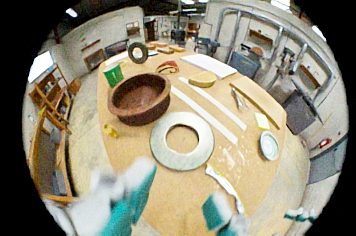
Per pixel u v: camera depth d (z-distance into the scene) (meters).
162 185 0.161
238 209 0.122
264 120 0.263
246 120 0.268
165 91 0.220
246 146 0.218
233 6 0.826
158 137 0.201
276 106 0.314
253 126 0.257
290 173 0.801
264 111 0.284
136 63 0.447
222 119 0.262
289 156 0.993
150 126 0.234
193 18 6.382
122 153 0.187
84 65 2.100
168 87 0.230
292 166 0.869
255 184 0.159
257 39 1.197
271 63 1.332
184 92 0.314
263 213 0.535
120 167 0.168
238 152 0.209
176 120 0.228
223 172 0.182
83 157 0.791
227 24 1.433
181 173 0.178
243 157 0.201
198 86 0.331
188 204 0.141
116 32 2.161
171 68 0.360
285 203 0.496
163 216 0.121
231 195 0.150
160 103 0.204
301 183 0.585
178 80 0.355
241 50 1.559
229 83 0.381
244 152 0.209
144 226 0.504
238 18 1.025
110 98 0.201
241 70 1.798
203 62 0.454
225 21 1.388
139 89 0.306
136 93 0.291
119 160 0.176
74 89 1.516
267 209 0.556
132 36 2.919
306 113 0.791
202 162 0.177
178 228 0.106
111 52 2.625
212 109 0.280
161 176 0.171
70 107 1.287
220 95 0.322
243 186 0.160
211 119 0.256
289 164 0.904
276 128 0.260
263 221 0.447
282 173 0.838
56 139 0.491
